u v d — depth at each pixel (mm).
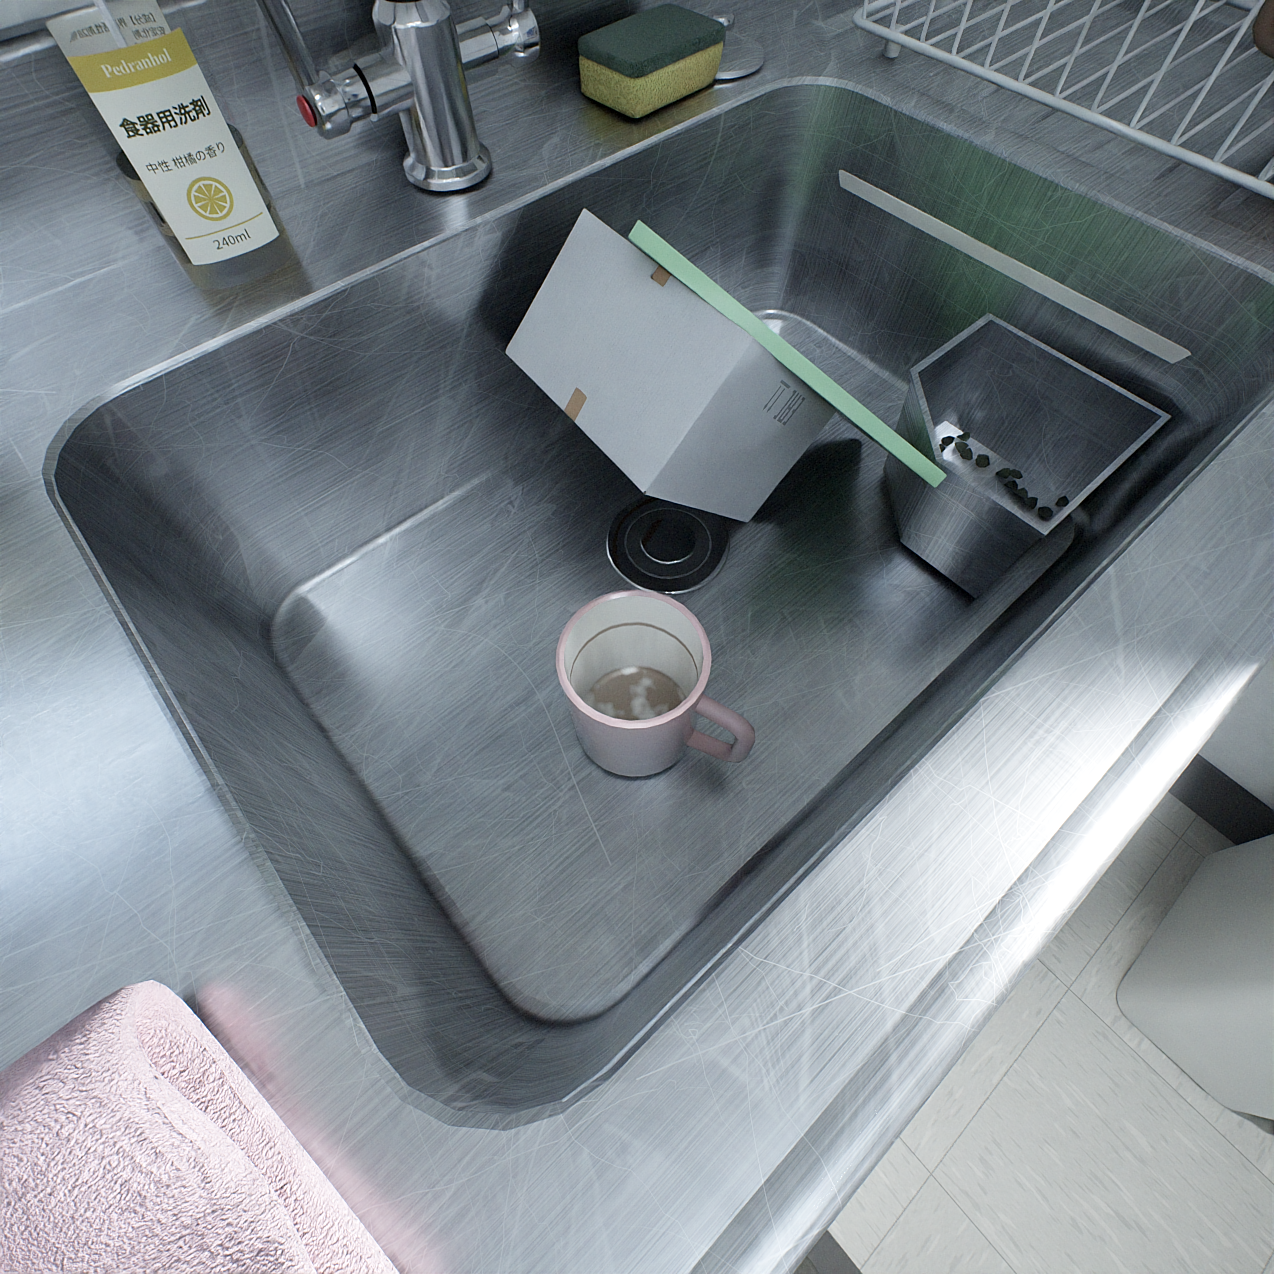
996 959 204
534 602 478
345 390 412
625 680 441
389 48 358
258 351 365
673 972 266
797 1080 191
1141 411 437
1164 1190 818
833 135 508
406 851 391
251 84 367
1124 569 274
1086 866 217
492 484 532
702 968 208
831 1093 189
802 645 459
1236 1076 788
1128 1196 816
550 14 445
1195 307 402
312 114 354
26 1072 163
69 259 366
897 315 551
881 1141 183
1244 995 710
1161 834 1024
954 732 241
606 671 438
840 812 273
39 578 277
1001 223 456
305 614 474
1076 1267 785
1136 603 266
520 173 424
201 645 330
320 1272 165
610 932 372
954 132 449
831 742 425
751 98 476
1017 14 548
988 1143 842
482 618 472
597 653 409
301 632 467
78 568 279
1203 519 287
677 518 513
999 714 244
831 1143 182
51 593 273
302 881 236
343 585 486
